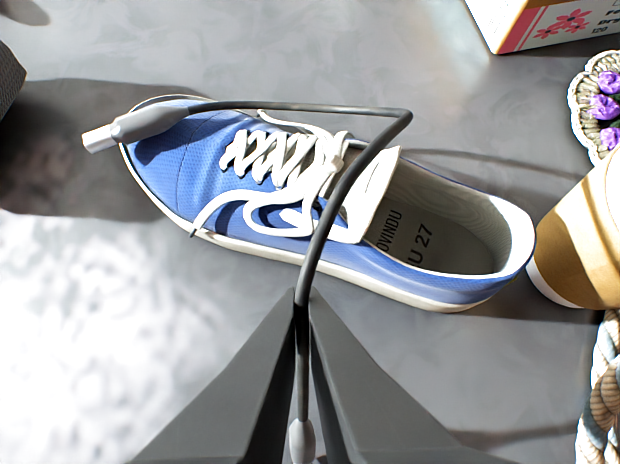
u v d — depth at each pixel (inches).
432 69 9.68
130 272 7.70
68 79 9.24
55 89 9.13
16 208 8.11
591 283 6.19
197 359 7.24
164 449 2.41
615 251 5.36
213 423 2.60
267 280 7.77
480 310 7.71
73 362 7.11
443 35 10.07
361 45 9.87
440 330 7.55
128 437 6.77
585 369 7.40
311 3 10.29
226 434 2.51
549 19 9.11
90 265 7.76
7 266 7.70
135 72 9.37
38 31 9.69
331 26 10.05
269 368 3.12
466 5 10.44
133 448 6.72
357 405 2.73
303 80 9.45
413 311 7.66
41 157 8.53
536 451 6.90
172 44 9.69
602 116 9.08
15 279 7.62
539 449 6.91
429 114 9.23
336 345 3.39
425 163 8.78
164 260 7.84
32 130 8.75
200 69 9.46
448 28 10.15
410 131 9.06
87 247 7.88
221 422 2.61
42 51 9.49
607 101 9.13
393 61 9.73
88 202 8.21
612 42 10.17
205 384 7.10
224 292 7.67
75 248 7.87
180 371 7.16
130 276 7.71
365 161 4.22
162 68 9.43
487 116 9.26
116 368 7.10
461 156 8.87
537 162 8.88
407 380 7.23
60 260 7.78
